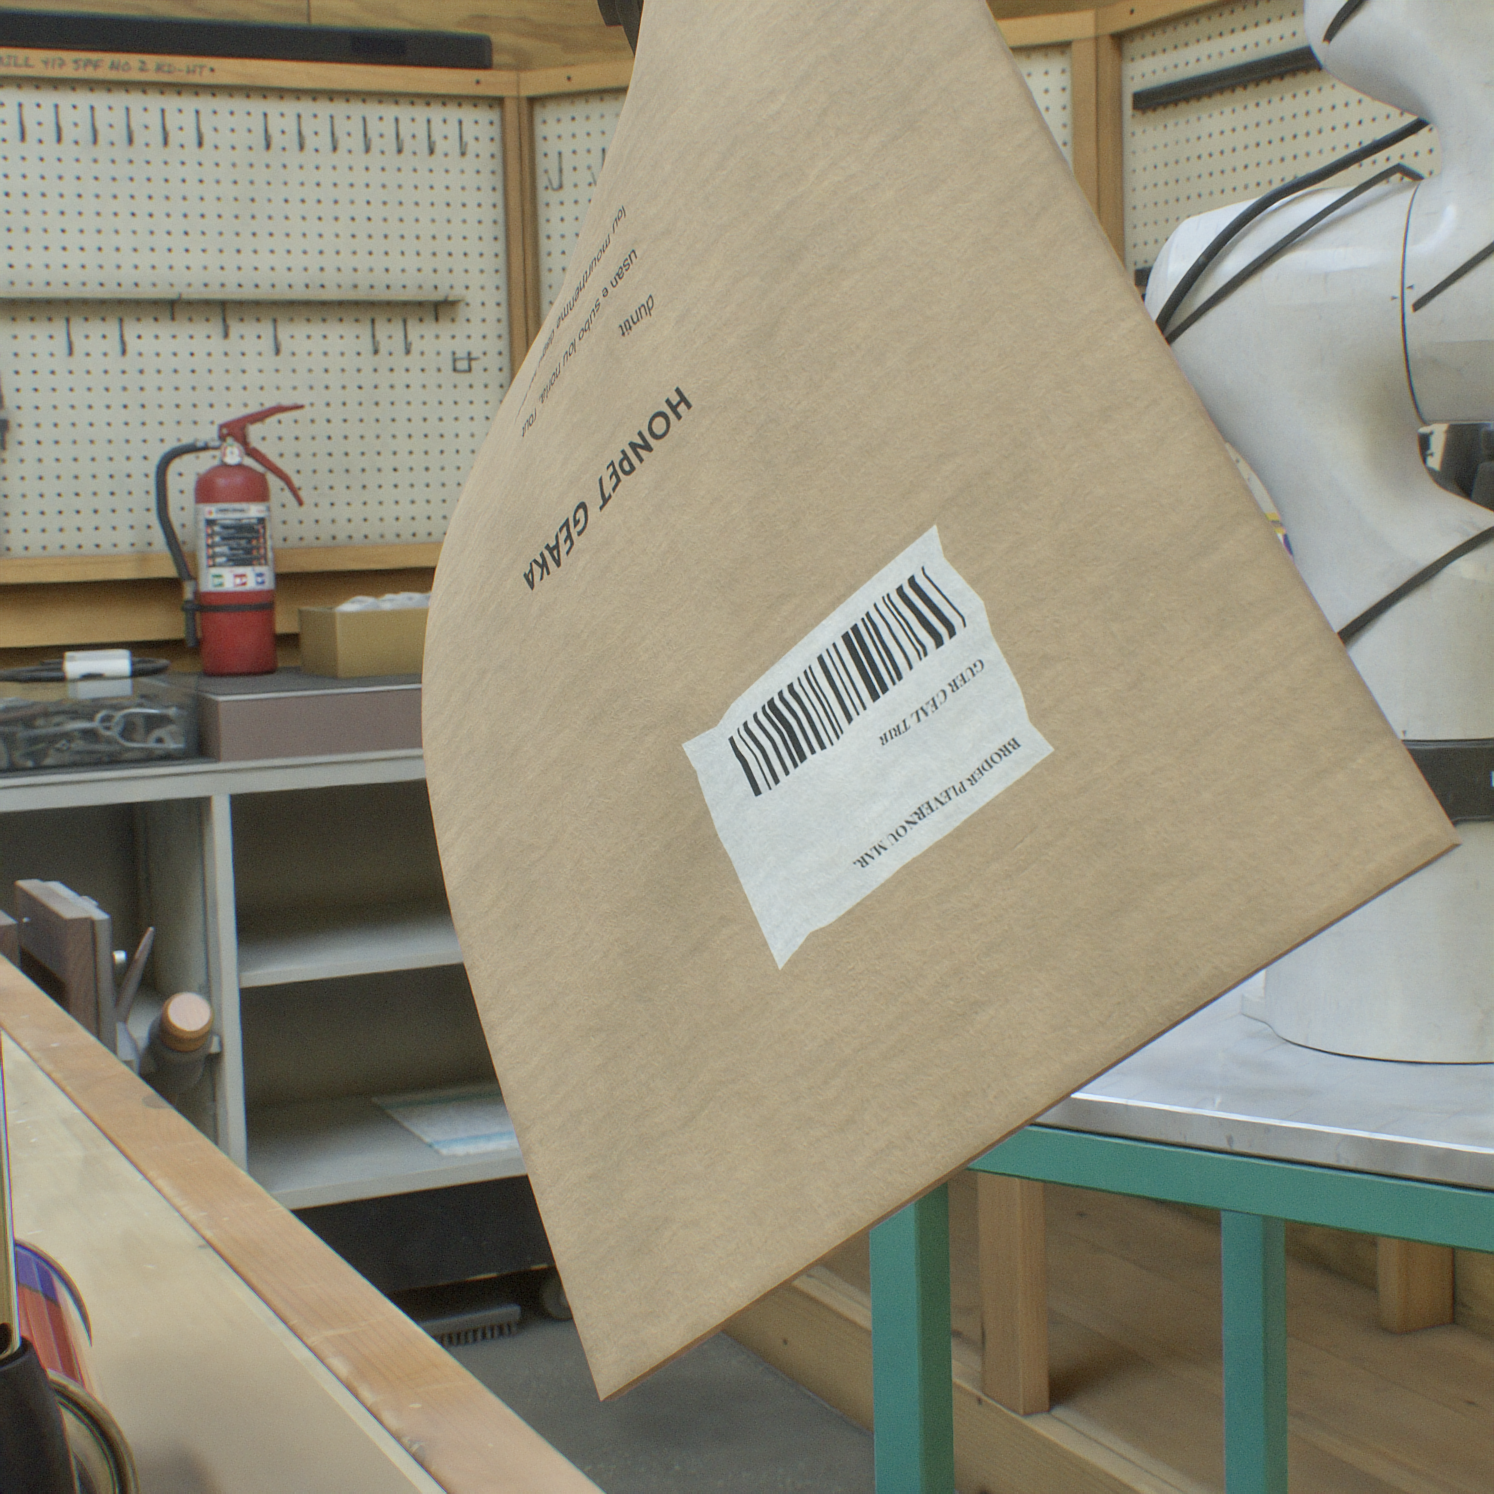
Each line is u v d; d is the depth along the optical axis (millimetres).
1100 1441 2833
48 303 3750
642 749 526
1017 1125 461
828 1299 3346
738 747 507
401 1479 691
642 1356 515
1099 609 457
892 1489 1150
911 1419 1141
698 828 514
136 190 3723
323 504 3878
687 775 517
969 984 469
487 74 3917
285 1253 900
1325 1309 3258
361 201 3870
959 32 488
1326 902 428
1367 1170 999
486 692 573
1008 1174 1100
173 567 3762
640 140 544
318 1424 734
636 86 550
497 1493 679
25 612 3729
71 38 3653
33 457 3686
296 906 3908
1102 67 3543
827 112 506
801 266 505
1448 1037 1108
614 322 542
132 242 3726
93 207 3698
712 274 521
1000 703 468
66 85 3669
